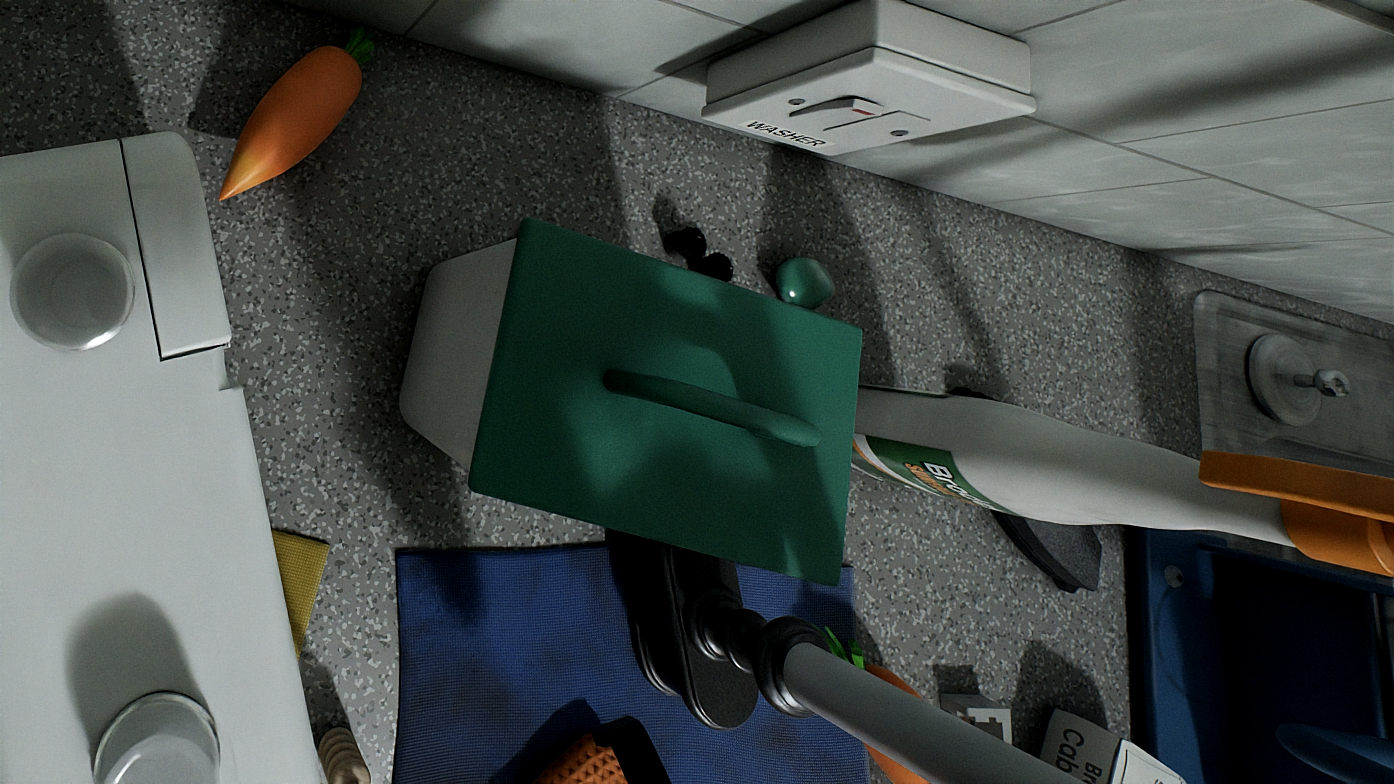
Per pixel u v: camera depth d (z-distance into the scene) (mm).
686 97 387
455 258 340
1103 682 410
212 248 199
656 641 344
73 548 175
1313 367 475
